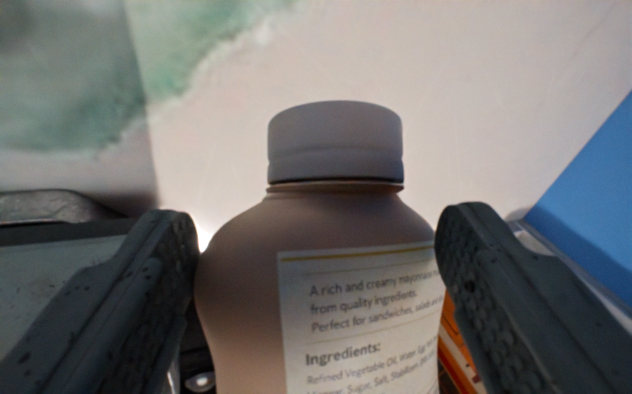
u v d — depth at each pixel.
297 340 0.077
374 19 0.305
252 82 0.303
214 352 0.085
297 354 0.077
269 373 0.078
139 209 0.350
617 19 0.424
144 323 0.067
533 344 0.052
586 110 0.542
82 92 0.258
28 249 0.240
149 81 0.270
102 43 0.241
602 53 0.459
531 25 0.378
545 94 0.473
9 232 0.253
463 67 0.383
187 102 0.293
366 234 0.087
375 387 0.084
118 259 0.068
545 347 0.050
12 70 0.233
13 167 0.276
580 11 0.392
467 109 0.434
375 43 0.322
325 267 0.080
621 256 0.576
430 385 0.100
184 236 0.088
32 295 0.209
